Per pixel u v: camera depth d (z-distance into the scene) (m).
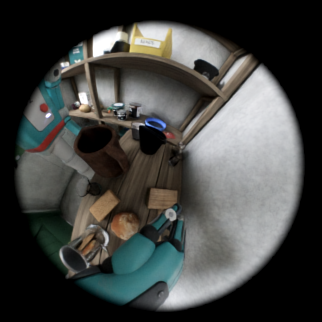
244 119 0.077
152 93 0.347
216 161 0.174
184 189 0.297
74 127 0.169
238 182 0.090
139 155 0.313
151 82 0.269
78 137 0.077
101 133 0.129
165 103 0.407
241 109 0.078
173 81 0.243
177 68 0.091
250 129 0.066
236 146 0.110
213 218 0.112
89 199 0.152
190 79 0.136
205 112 0.216
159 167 0.320
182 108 0.412
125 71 0.180
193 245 0.106
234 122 0.112
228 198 0.101
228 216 0.080
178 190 0.297
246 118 0.070
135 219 0.158
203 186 0.197
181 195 0.299
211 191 0.158
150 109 0.476
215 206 0.125
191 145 0.369
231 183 0.107
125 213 0.161
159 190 0.209
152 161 0.322
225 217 0.085
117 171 0.173
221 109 0.163
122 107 0.354
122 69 0.161
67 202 0.403
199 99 0.292
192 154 0.333
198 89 0.202
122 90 0.319
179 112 0.450
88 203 0.144
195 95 0.290
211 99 0.182
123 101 0.413
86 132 0.097
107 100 0.385
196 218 0.161
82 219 0.106
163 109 0.458
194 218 0.168
